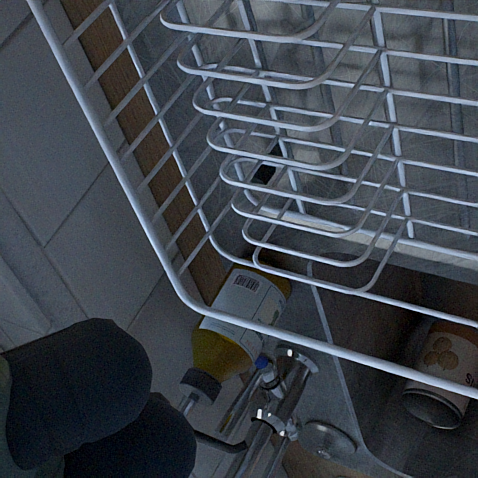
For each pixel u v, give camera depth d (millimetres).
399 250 671
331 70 439
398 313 991
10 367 82
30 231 661
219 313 627
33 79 623
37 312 675
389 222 659
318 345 589
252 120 473
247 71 561
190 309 888
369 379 968
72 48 651
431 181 600
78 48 657
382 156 564
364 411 983
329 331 836
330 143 620
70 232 696
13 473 82
